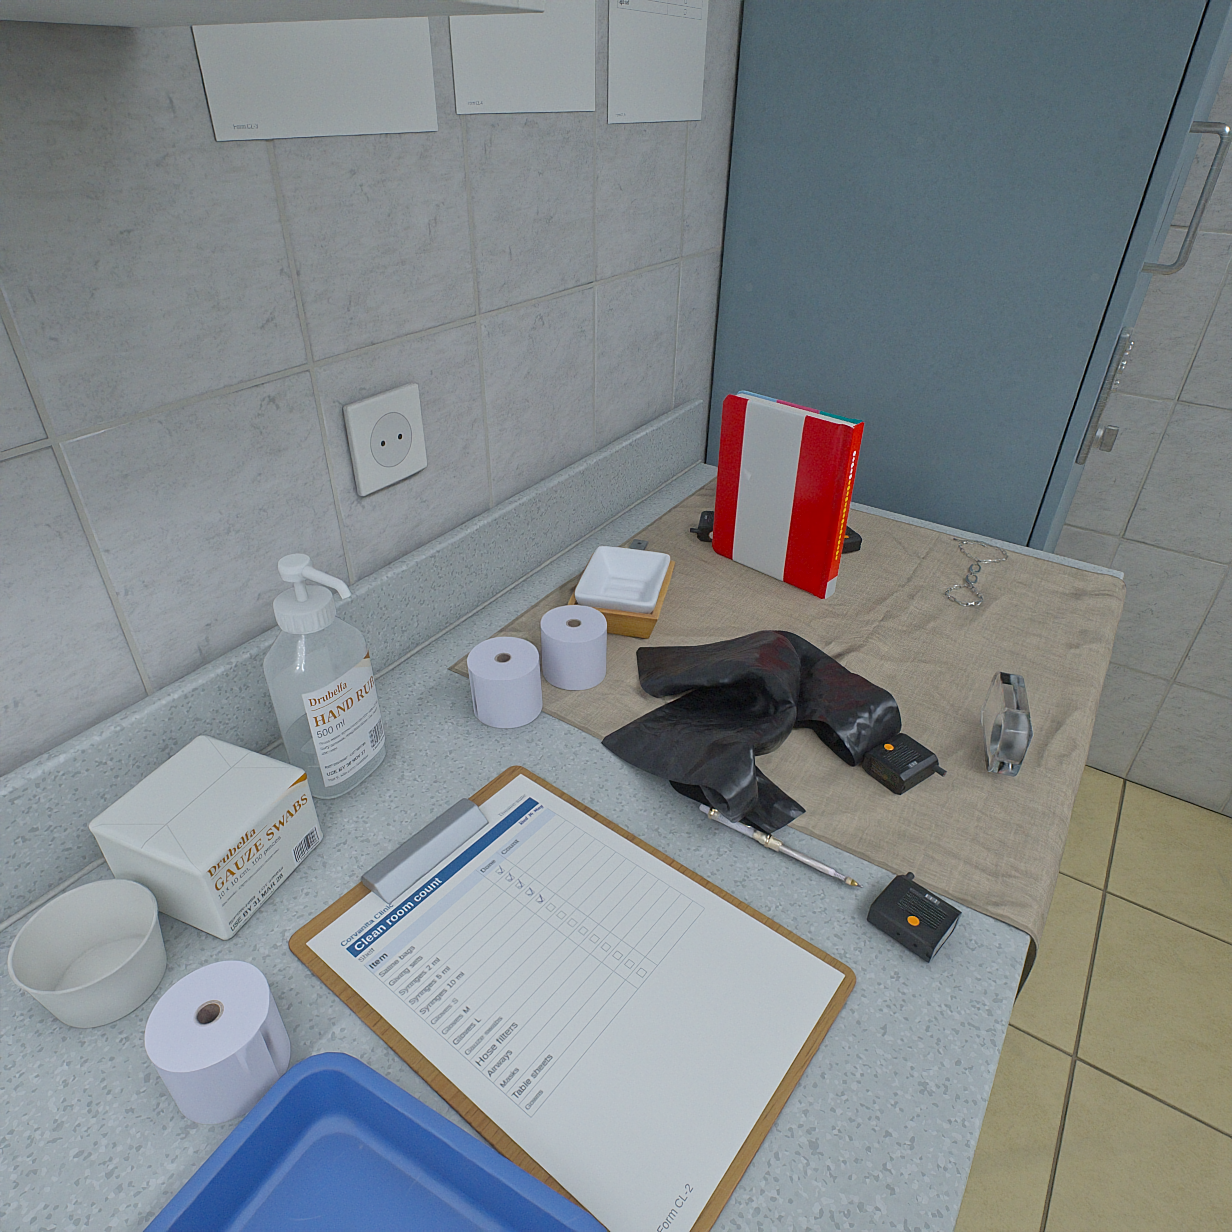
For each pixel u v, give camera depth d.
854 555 1.024
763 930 0.562
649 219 0.989
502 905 0.576
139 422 0.554
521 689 0.720
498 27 0.701
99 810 0.594
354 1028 0.504
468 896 0.582
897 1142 0.454
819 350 1.148
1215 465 1.575
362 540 0.761
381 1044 0.496
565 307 0.907
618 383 1.049
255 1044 0.445
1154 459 1.628
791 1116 0.465
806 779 0.691
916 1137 0.456
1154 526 1.683
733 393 1.253
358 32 0.594
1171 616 1.744
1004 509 1.108
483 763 0.703
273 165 0.576
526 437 0.922
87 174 0.481
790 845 0.632
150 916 0.539
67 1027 0.501
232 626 0.670
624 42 0.845
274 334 0.618
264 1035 0.451
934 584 0.967
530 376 0.893
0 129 0.440
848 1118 0.465
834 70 0.980
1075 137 0.883
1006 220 0.954
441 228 0.721
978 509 1.127
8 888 0.554
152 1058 0.430
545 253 0.849
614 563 0.927
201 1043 0.437
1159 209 0.874
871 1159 0.447
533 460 0.947
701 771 0.628
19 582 0.521
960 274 1.006
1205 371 1.516
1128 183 0.876
